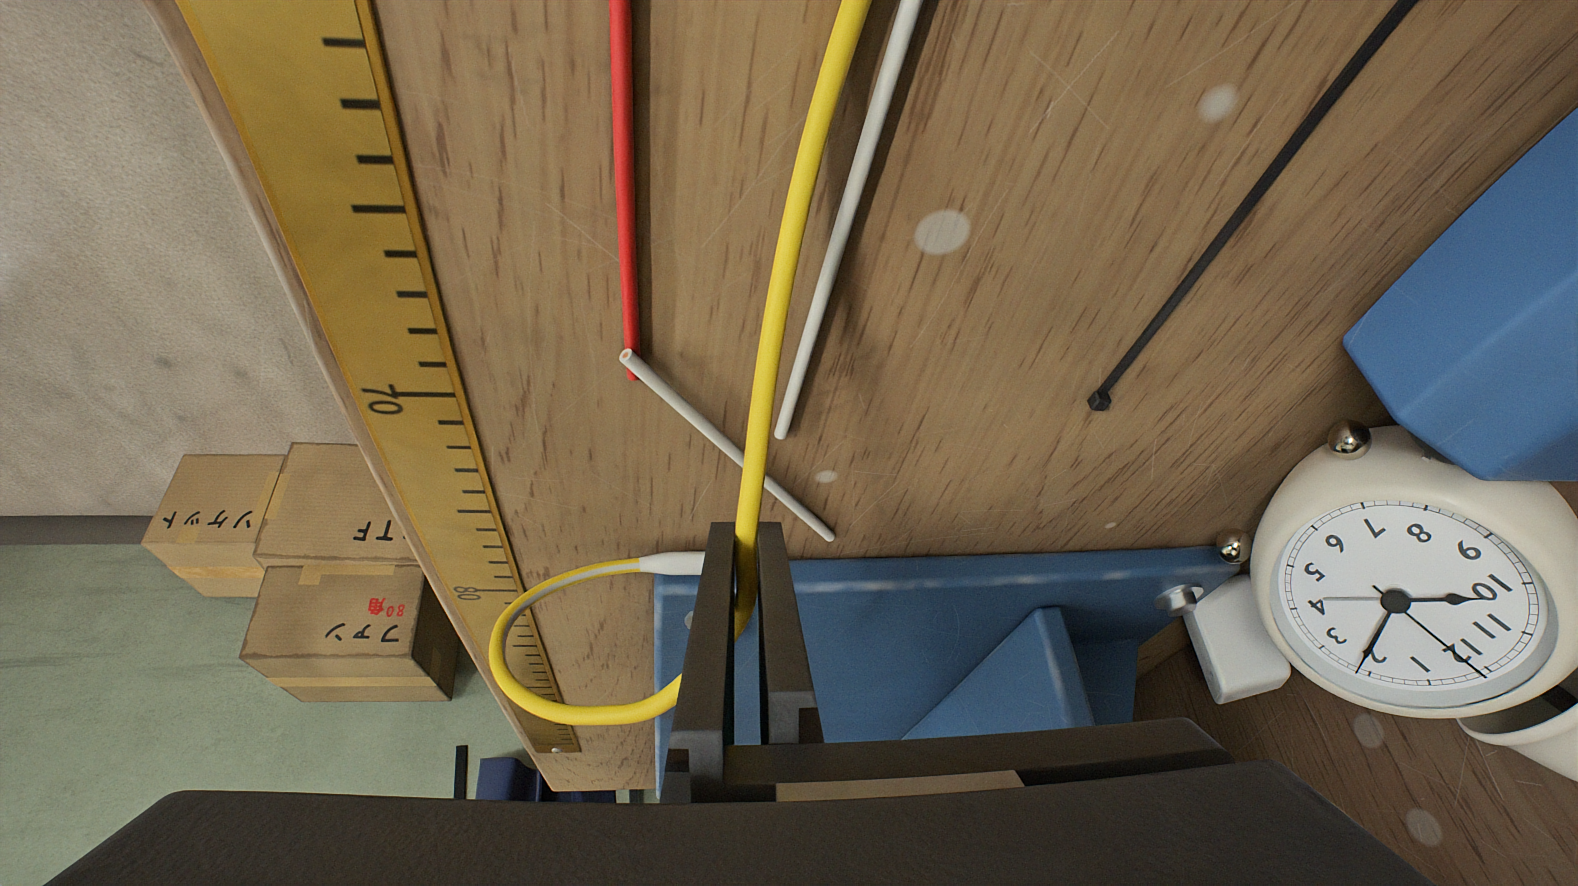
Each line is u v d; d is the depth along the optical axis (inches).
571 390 6.40
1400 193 5.47
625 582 9.46
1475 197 5.57
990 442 7.79
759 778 2.58
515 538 8.30
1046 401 7.31
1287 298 6.41
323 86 3.88
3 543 54.98
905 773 2.62
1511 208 5.15
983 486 8.50
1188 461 8.62
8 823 44.59
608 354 6.10
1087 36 4.25
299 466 52.15
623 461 7.34
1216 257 5.91
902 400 7.05
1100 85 4.54
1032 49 4.30
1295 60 4.45
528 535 8.28
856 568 9.37
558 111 4.31
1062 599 10.39
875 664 11.65
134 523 58.06
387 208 4.62
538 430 6.79
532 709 6.01
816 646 10.69
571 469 7.35
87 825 45.18
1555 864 8.04
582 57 4.05
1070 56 4.36
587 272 5.38
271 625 45.94
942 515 8.94
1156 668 15.81
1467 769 8.96
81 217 35.77
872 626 10.30
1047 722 9.88
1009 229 5.49
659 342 6.06
